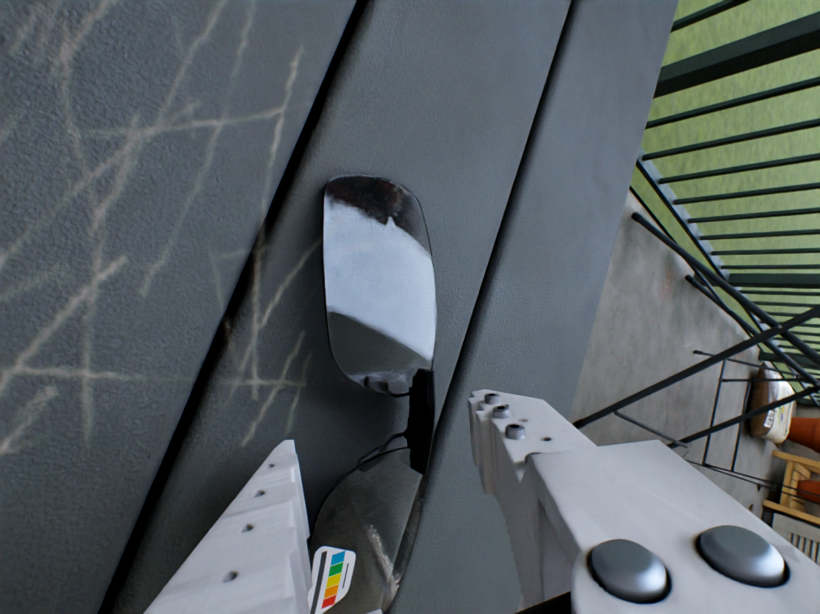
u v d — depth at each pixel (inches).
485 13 5.56
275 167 4.04
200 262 3.69
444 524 5.71
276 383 4.17
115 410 3.38
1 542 3.02
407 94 4.89
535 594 2.35
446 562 5.78
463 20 5.34
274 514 2.64
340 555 4.21
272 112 3.98
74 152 3.13
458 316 5.62
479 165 5.67
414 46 4.91
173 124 3.50
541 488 2.00
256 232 4.00
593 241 7.51
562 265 6.98
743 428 85.63
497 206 5.94
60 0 3.03
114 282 3.32
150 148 3.41
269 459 3.44
